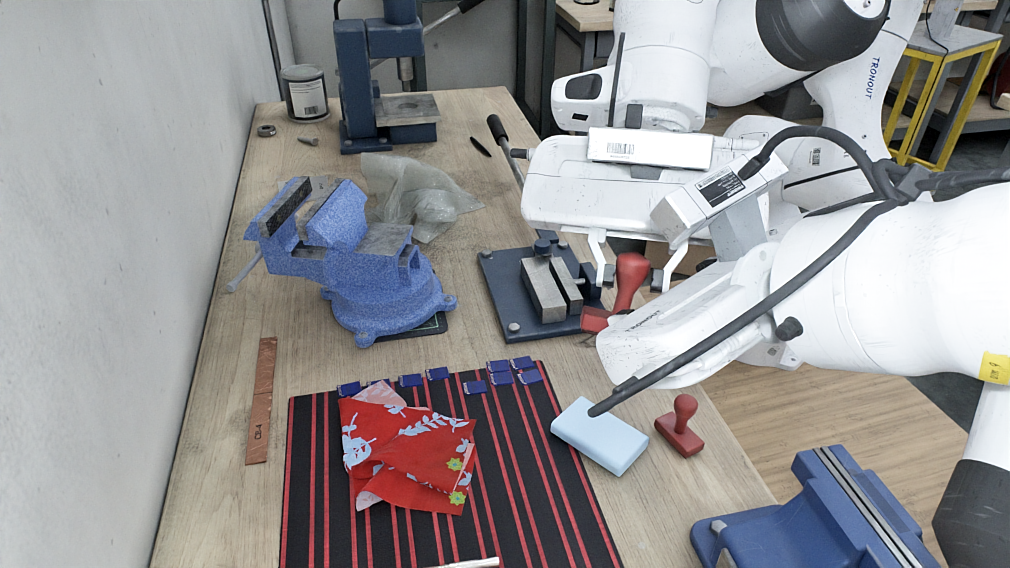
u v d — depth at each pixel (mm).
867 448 955
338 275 999
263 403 876
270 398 884
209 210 1144
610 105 534
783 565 617
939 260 269
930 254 275
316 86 1632
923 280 276
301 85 1612
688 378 365
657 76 521
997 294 249
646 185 534
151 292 809
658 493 768
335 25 1426
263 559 697
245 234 942
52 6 636
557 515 742
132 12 868
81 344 609
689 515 745
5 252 504
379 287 995
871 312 300
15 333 504
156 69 942
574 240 1221
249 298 1069
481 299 1072
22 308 518
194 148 1095
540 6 3224
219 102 1334
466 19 3182
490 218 1285
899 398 1037
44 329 547
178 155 998
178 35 1084
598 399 891
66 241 605
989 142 3765
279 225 957
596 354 965
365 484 772
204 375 923
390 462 762
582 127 592
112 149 742
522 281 1090
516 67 3375
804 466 652
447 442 816
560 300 997
